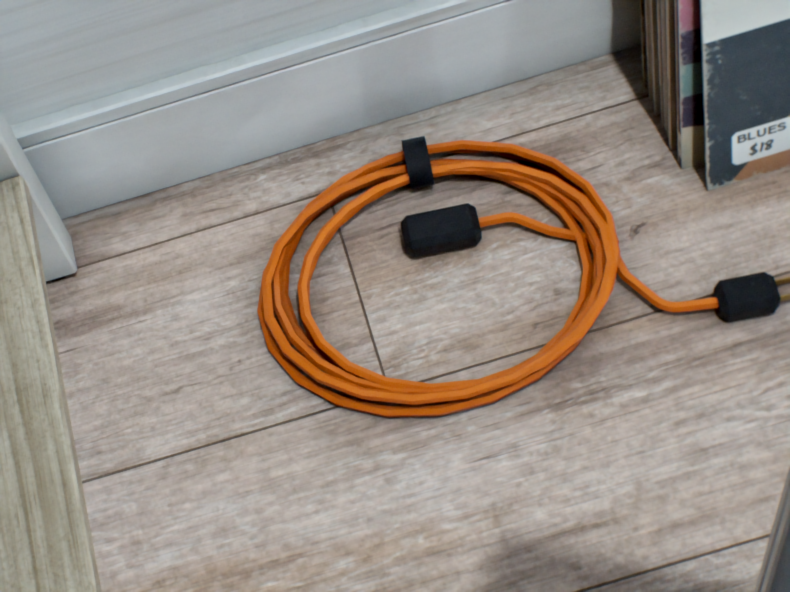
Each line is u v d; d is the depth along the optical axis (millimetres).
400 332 1142
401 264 1170
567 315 1124
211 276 1195
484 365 1117
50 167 1186
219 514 1098
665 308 1101
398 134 1228
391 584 1050
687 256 1130
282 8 1117
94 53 1111
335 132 1232
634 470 1058
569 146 1194
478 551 1050
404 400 1089
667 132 1178
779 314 1094
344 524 1077
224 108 1174
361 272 1173
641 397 1083
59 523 952
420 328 1141
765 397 1066
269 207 1216
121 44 1110
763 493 1033
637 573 1023
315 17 1133
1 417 996
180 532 1096
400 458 1093
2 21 1062
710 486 1042
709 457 1053
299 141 1231
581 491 1057
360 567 1060
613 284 1108
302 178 1224
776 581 666
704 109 1095
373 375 1102
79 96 1146
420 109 1232
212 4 1097
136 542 1099
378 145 1226
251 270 1191
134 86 1151
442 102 1231
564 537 1044
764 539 1018
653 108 1197
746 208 1140
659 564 1023
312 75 1166
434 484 1079
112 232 1232
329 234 1171
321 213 1205
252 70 1146
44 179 1196
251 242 1203
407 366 1127
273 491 1099
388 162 1202
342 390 1104
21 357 1015
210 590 1071
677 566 1020
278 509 1091
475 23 1158
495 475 1074
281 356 1140
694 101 1113
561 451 1074
